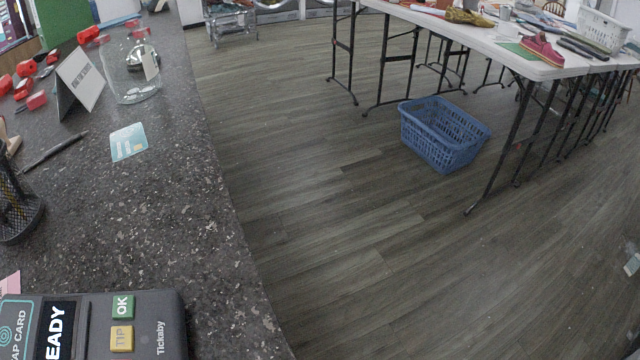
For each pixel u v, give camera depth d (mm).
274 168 1755
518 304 1092
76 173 331
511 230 1394
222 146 1919
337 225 1449
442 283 1202
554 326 989
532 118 2272
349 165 1772
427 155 1840
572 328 964
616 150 1979
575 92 1266
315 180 1680
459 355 965
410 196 1586
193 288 226
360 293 1186
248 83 2619
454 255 1304
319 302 1159
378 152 1864
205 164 340
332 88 2517
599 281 1108
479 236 1377
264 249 1347
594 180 1676
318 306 1146
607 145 2029
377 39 3637
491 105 2394
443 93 2510
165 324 177
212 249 255
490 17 1458
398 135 2003
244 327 204
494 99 2489
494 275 1211
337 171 1734
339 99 2369
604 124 2325
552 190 1607
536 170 1639
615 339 867
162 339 169
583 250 1259
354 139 1964
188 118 418
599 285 1091
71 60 439
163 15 1082
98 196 301
